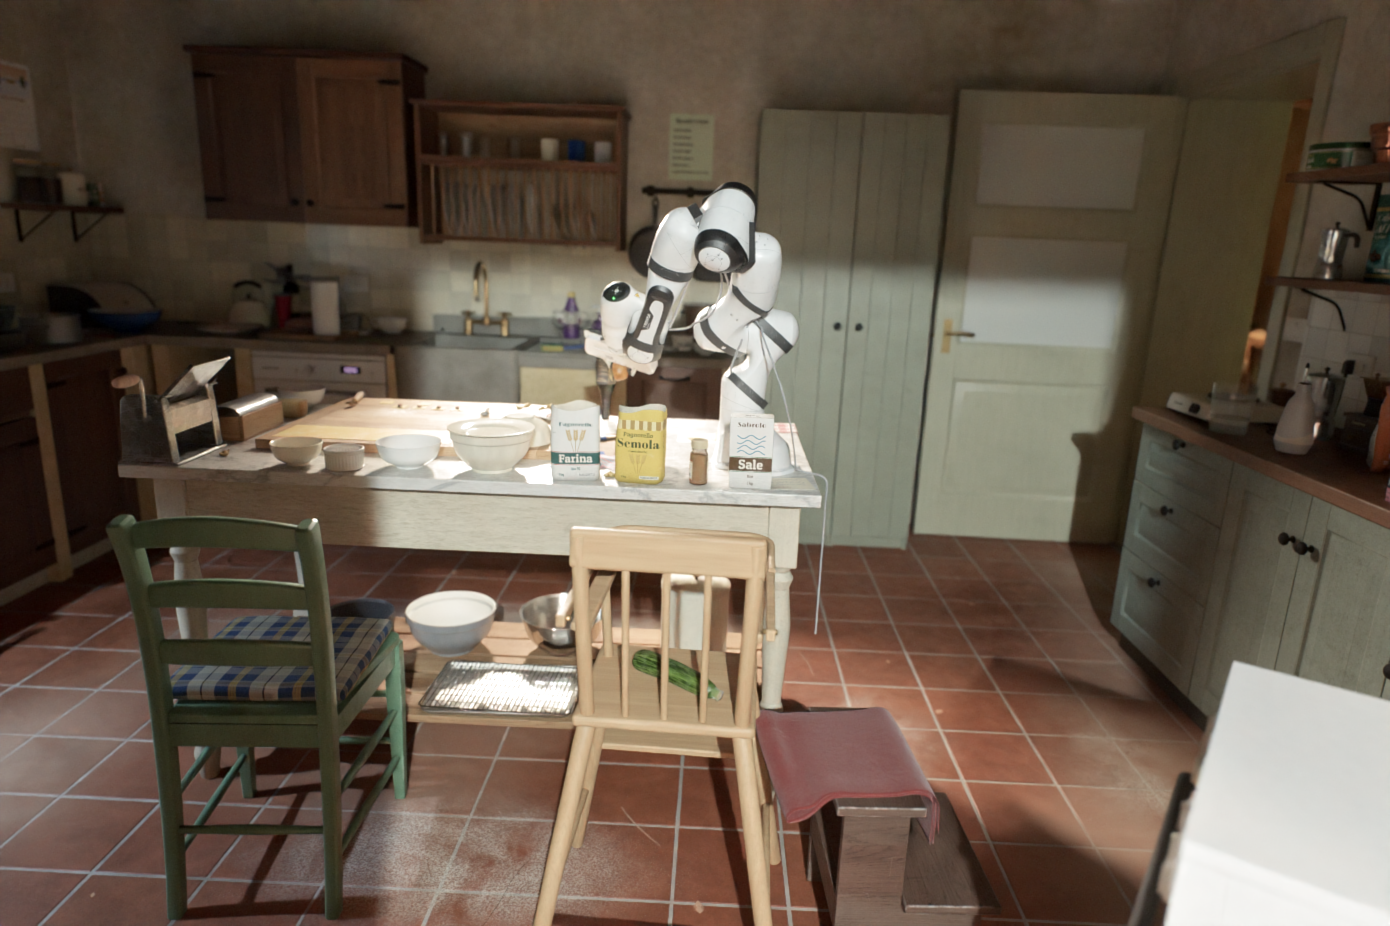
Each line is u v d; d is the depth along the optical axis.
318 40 4.147
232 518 1.626
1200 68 3.752
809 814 1.637
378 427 2.379
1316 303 2.967
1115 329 4.177
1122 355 4.195
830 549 4.214
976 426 4.323
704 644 1.527
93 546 3.733
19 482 3.255
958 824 1.911
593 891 1.966
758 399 2.177
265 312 4.327
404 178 3.967
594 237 4.113
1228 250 4.104
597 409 1.996
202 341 3.879
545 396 3.934
